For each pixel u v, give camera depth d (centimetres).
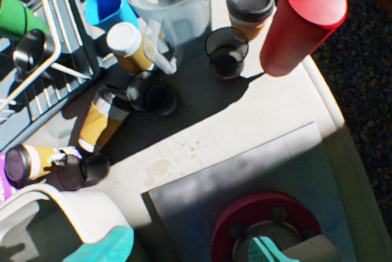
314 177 32.5
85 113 38.5
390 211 97.7
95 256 7.7
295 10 14.1
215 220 34.2
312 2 13.9
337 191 31.9
